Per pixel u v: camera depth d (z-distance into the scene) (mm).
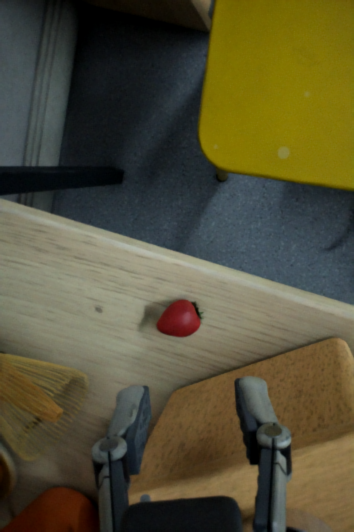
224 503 83
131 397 177
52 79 961
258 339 290
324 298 292
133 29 984
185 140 1012
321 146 525
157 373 311
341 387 215
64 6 924
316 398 216
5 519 368
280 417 213
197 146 1009
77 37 1008
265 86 524
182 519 80
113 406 324
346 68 503
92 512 335
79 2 973
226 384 277
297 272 1024
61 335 320
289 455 147
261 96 527
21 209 314
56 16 917
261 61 519
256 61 520
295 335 285
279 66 516
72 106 1048
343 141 519
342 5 490
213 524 79
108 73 1015
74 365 323
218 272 289
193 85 983
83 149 1065
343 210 975
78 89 1037
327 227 989
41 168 739
